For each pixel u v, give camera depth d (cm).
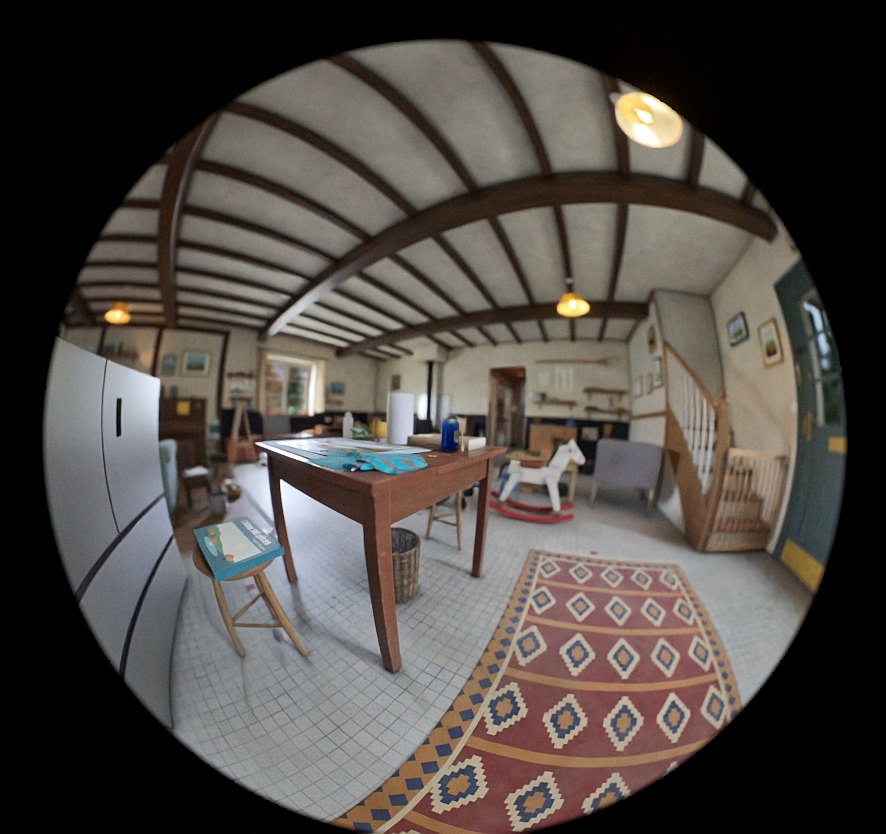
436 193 112.6
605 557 116.6
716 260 69.1
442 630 73.1
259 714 18.1
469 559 128.9
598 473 204.6
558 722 26.8
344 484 42.1
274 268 171.3
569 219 119.0
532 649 59.8
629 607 68.6
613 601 76.1
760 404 72.4
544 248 166.5
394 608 51.1
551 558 124.4
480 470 98.5
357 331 420.4
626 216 86.7
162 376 190.7
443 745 24.1
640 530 143.8
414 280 249.3
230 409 323.9
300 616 67.3
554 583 99.6
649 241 103.9
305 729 20.4
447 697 42.0
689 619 43.8
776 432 51.9
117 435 22.1
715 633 26.9
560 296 252.4
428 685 46.6
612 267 163.2
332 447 76.8
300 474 66.0
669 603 59.8
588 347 377.1
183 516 106.5
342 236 154.8
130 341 112.0
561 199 88.7
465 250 187.8
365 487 38.7
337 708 31.9
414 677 49.6
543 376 429.6
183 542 79.2
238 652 35.5
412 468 51.3
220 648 33.7
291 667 41.6
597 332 338.1
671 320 162.2
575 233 133.8
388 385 644.2
